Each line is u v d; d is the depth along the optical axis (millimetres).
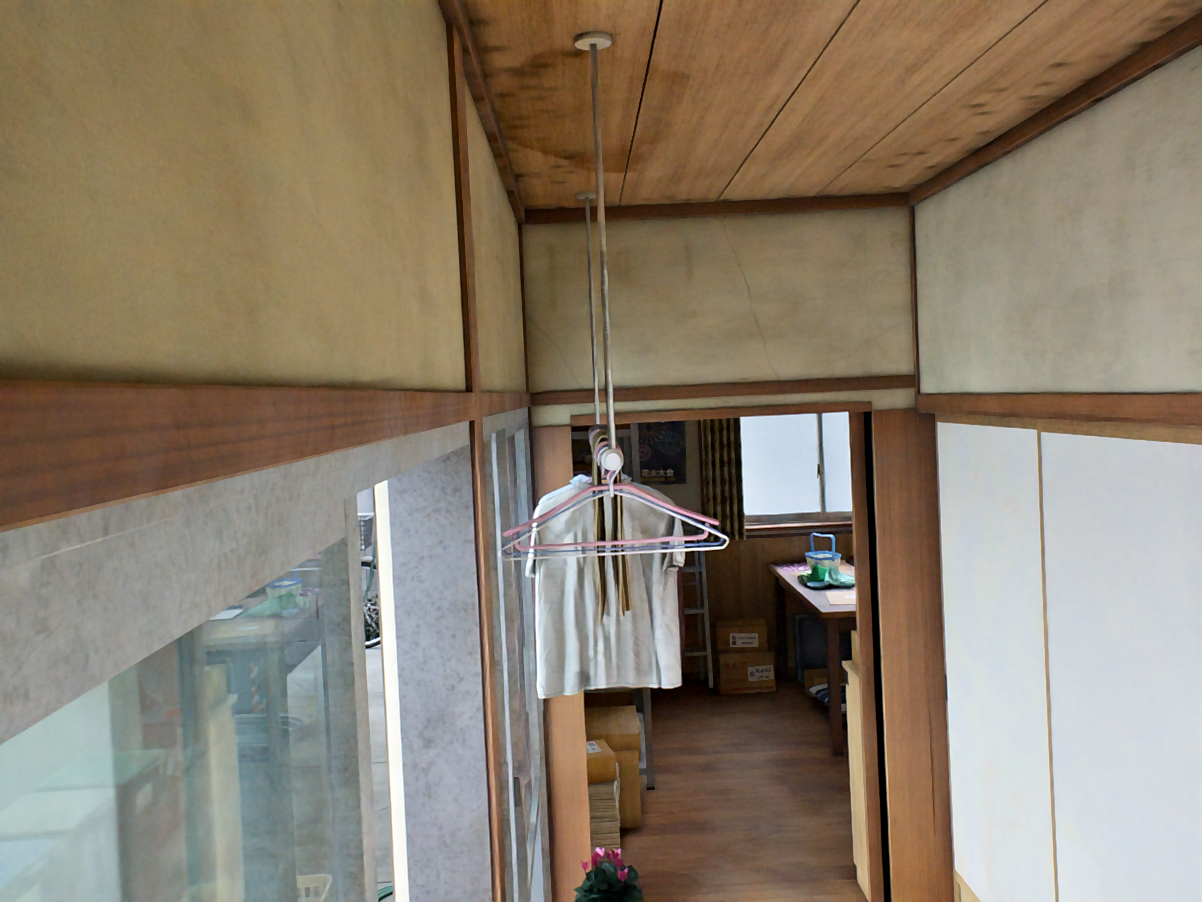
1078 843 2478
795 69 2000
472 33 1712
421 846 1590
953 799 3429
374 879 836
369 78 921
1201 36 1811
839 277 3405
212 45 514
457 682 1581
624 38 1778
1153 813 2141
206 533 468
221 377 501
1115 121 2142
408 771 1585
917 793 3459
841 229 3399
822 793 4908
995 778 3061
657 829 4589
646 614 2740
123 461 362
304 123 684
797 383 3403
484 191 2103
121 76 407
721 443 6778
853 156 2793
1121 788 2262
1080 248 2306
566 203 3269
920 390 3410
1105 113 2179
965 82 2151
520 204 3077
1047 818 2726
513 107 2165
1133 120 2075
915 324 3404
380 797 5117
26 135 334
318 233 706
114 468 355
